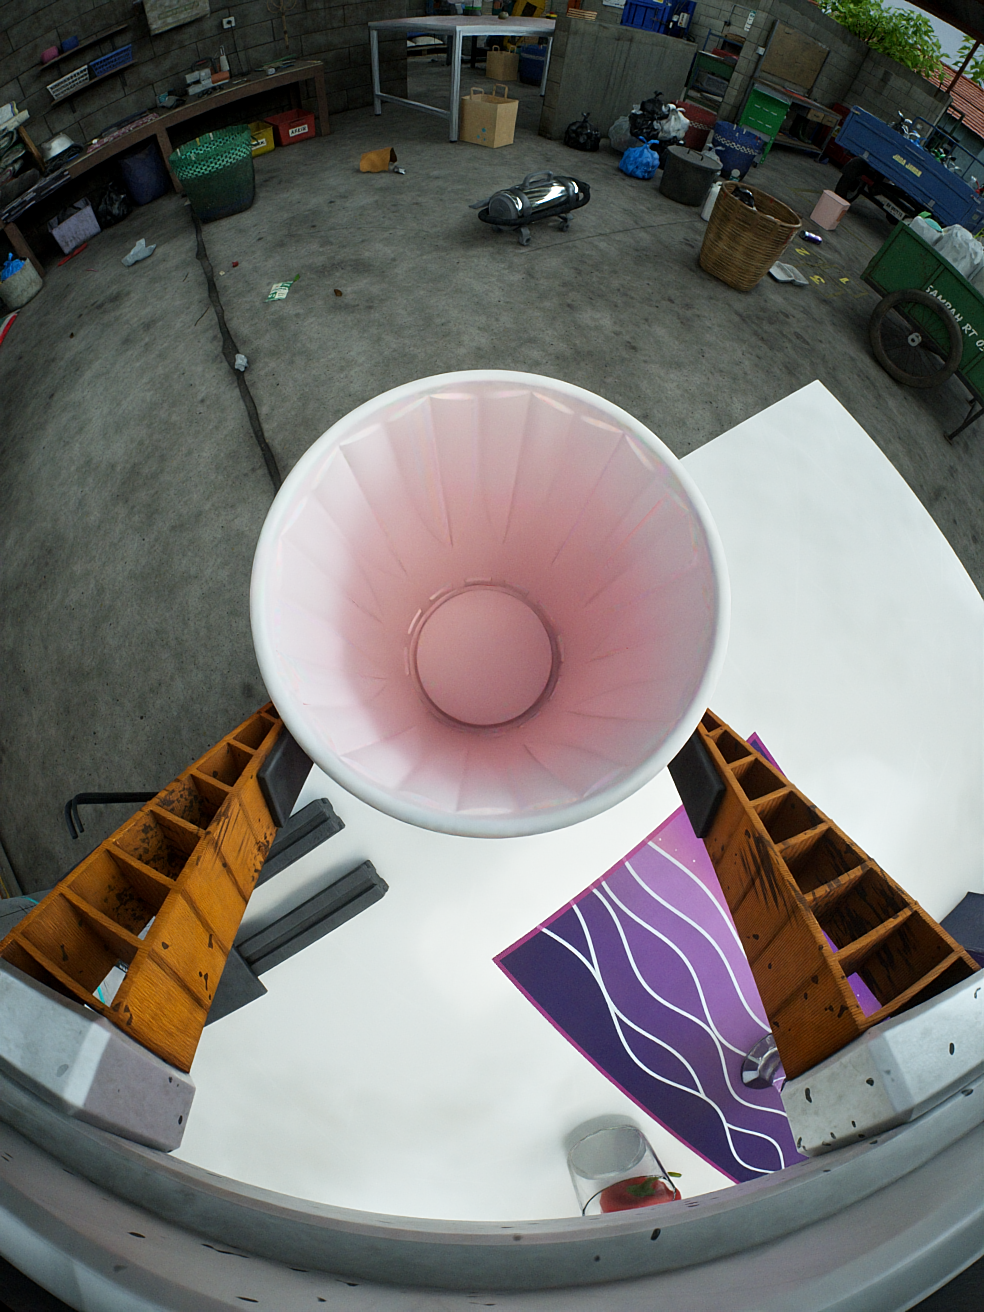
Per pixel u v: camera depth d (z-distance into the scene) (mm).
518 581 182
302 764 83
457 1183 255
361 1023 303
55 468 1187
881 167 1930
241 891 58
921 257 1299
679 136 2046
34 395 1269
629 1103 299
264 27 1235
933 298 1355
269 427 1309
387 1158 258
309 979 309
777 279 1914
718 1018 330
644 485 102
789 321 1813
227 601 1145
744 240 1539
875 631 462
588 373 1500
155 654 1077
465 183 1901
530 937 342
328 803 348
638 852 371
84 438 1234
